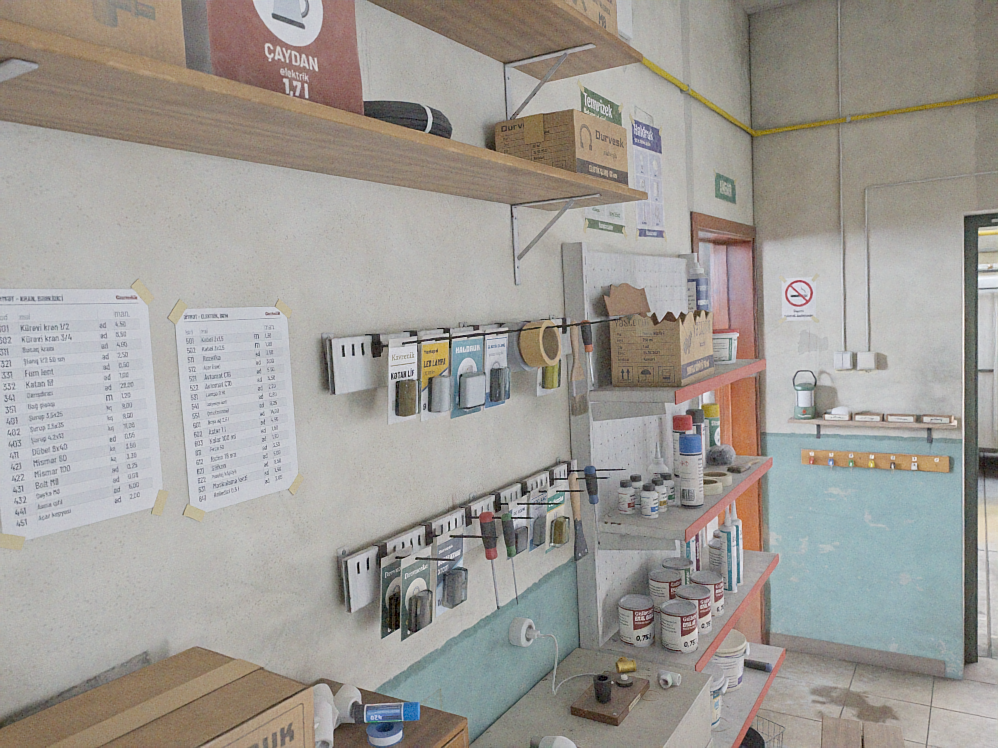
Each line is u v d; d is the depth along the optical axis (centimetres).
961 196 344.7
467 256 173.0
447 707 166.6
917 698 349.9
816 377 383.7
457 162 130.7
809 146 374.7
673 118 289.4
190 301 112.2
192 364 112.4
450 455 167.5
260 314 123.0
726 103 350.1
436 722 117.5
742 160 373.8
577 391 191.6
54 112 88.0
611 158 181.4
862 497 378.4
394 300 151.4
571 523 217.3
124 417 103.4
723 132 346.0
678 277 284.0
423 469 159.3
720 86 341.9
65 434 96.7
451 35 164.7
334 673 137.4
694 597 221.7
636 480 225.8
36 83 77.4
